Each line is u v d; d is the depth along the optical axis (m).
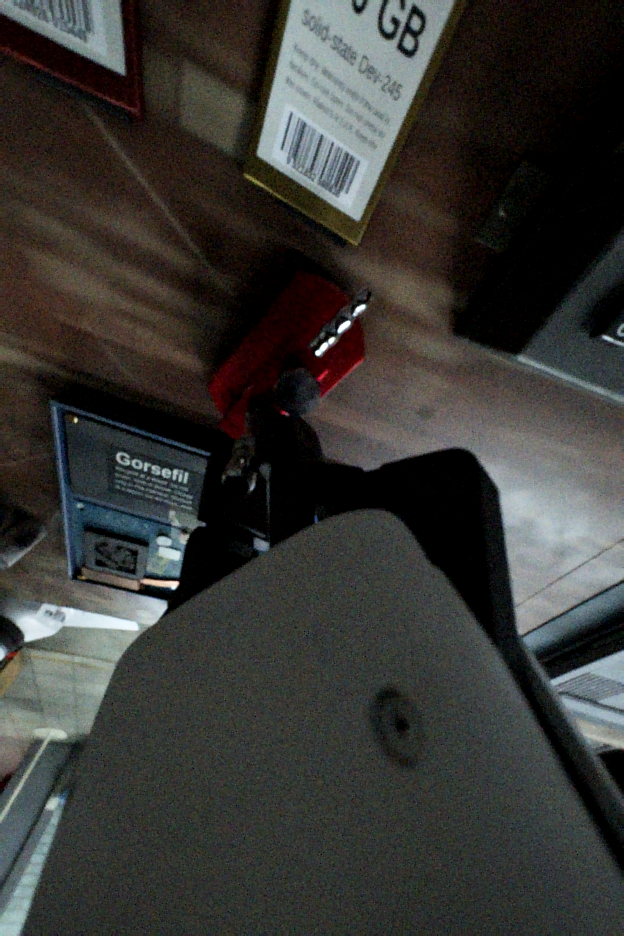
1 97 0.151
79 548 0.314
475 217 0.162
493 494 0.054
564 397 0.212
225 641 0.052
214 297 0.188
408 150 0.150
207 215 0.167
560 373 0.137
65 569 0.360
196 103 0.146
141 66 0.140
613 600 0.330
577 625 0.360
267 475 0.094
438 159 0.151
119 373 0.220
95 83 0.141
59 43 0.136
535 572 0.316
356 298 0.140
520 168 0.151
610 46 0.135
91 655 2.157
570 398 0.213
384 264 0.174
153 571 0.330
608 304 0.122
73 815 0.060
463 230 0.165
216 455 0.129
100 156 0.158
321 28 0.129
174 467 0.241
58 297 0.194
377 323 0.192
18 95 0.150
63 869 0.053
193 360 0.211
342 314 0.143
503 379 0.207
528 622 0.367
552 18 0.131
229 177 0.158
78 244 0.178
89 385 0.226
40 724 3.033
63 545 0.335
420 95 0.137
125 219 0.170
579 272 0.119
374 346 0.199
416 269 0.175
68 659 2.207
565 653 0.387
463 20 0.131
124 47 0.135
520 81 0.139
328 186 0.153
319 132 0.143
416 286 0.180
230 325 0.197
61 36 0.135
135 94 0.141
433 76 0.134
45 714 2.871
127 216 0.170
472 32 0.133
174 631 0.069
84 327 0.203
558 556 0.301
